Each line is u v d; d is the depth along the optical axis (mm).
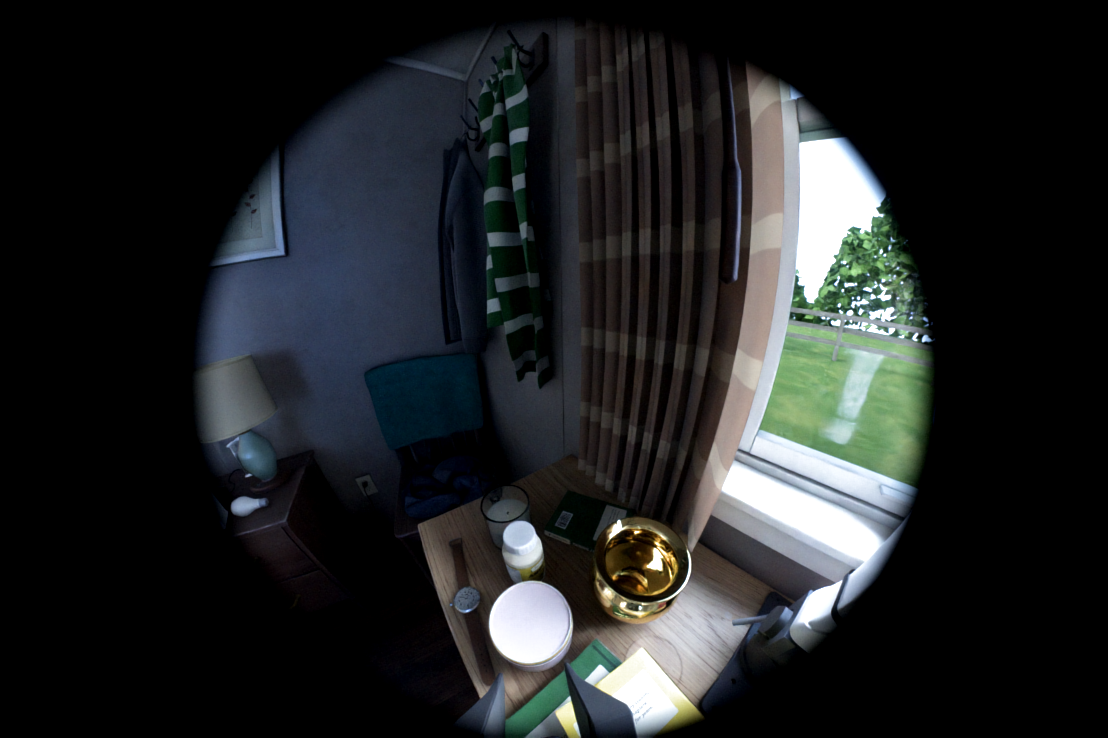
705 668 163
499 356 869
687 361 231
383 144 571
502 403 963
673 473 274
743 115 111
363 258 679
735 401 206
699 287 205
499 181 404
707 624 212
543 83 354
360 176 572
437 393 894
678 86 134
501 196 419
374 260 705
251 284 459
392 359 848
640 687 134
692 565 299
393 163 621
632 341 282
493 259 465
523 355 611
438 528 374
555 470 540
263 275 478
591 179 248
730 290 179
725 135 109
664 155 174
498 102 335
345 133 480
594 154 234
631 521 287
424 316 886
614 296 281
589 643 211
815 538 178
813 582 194
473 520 399
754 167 138
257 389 440
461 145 568
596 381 345
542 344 548
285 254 498
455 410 960
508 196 433
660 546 291
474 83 583
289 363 600
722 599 239
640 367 273
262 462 456
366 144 538
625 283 258
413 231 758
